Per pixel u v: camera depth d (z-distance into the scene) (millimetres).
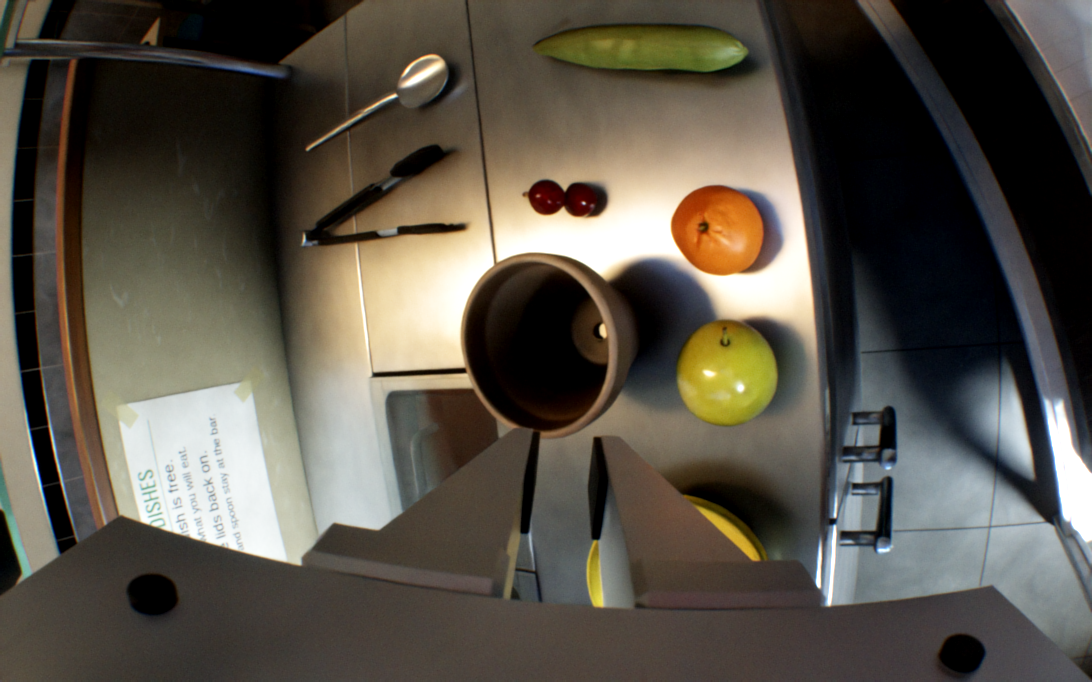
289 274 665
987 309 913
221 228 620
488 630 55
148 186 536
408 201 538
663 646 53
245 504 627
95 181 478
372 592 59
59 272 462
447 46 490
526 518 131
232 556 61
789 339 363
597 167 426
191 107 575
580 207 416
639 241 416
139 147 521
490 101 471
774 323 368
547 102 441
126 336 517
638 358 428
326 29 587
